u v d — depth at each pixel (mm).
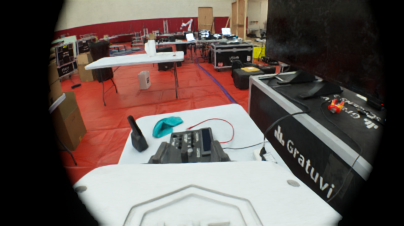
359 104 684
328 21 667
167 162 126
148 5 14292
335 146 465
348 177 411
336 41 638
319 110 656
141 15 14411
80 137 1836
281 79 1030
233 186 54
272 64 5204
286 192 51
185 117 999
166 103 2838
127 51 8802
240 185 55
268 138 916
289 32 957
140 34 14865
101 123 2229
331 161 482
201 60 6133
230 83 3729
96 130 2063
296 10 870
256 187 54
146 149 737
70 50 4236
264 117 945
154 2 14341
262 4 13534
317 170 546
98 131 2045
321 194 523
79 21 13025
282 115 760
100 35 13924
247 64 4011
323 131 521
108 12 13556
